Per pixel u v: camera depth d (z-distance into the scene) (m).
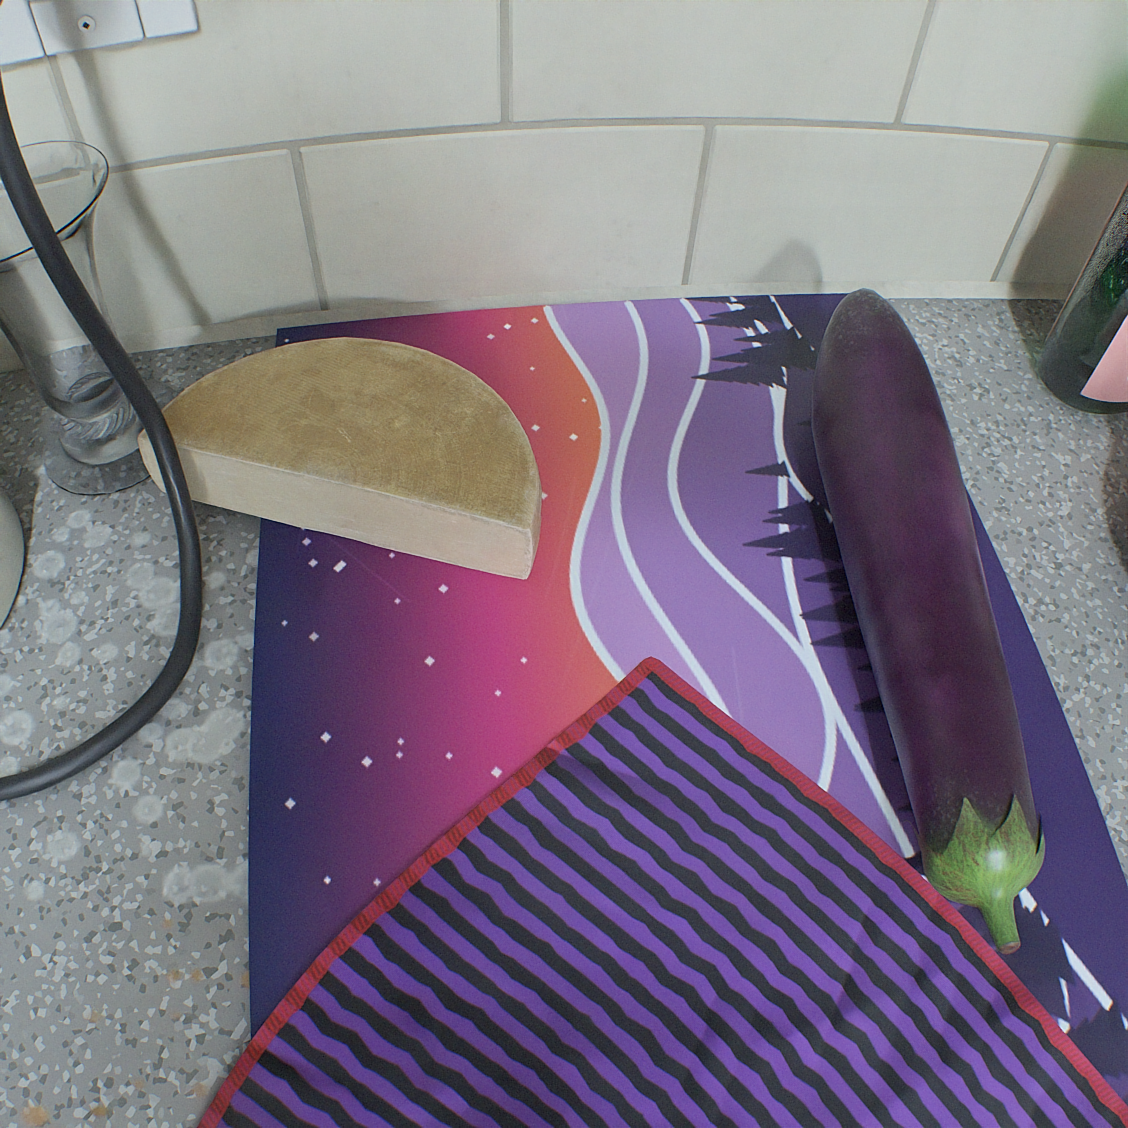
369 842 0.246
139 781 0.256
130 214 0.307
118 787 0.254
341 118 0.292
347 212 0.325
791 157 0.328
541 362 0.352
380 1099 0.207
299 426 0.290
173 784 0.256
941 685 0.234
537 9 0.269
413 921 0.233
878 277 0.384
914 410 0.284
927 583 0.252
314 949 0.229
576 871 0.243
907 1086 0.211
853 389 0.291
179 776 0.257
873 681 0.279
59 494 0.314
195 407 0.294
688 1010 0.222
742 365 0.355
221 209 0.314
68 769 0.249
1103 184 0.347
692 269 0.371
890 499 0.268
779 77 0.299
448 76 0.285
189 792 0.255
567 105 0.300
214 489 0.298
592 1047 0.217
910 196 0.348
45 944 0.227
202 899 0.238
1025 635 0.289
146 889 0.238
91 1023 0.216
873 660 0.260
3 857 0.239
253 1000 0.220
